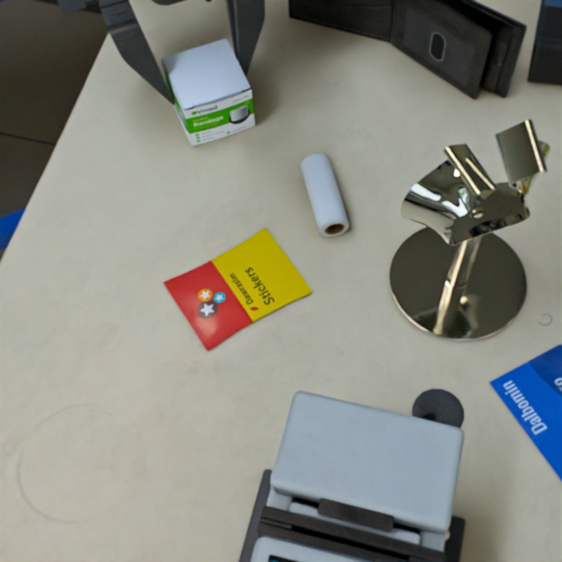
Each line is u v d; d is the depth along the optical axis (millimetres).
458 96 685
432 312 594
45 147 1583
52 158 662
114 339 592
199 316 596
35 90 1644
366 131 671
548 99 682
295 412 462
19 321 599
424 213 512
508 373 575
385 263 617
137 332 594
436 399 567
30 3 1743
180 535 531
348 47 710
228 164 658
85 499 542
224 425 563
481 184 475
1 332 595
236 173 654
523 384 572
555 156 657
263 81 694
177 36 717
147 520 536
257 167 656
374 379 576
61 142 668
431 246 619
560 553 525
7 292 609
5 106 1627
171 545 529
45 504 541
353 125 673
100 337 593
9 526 536
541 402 566
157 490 544
